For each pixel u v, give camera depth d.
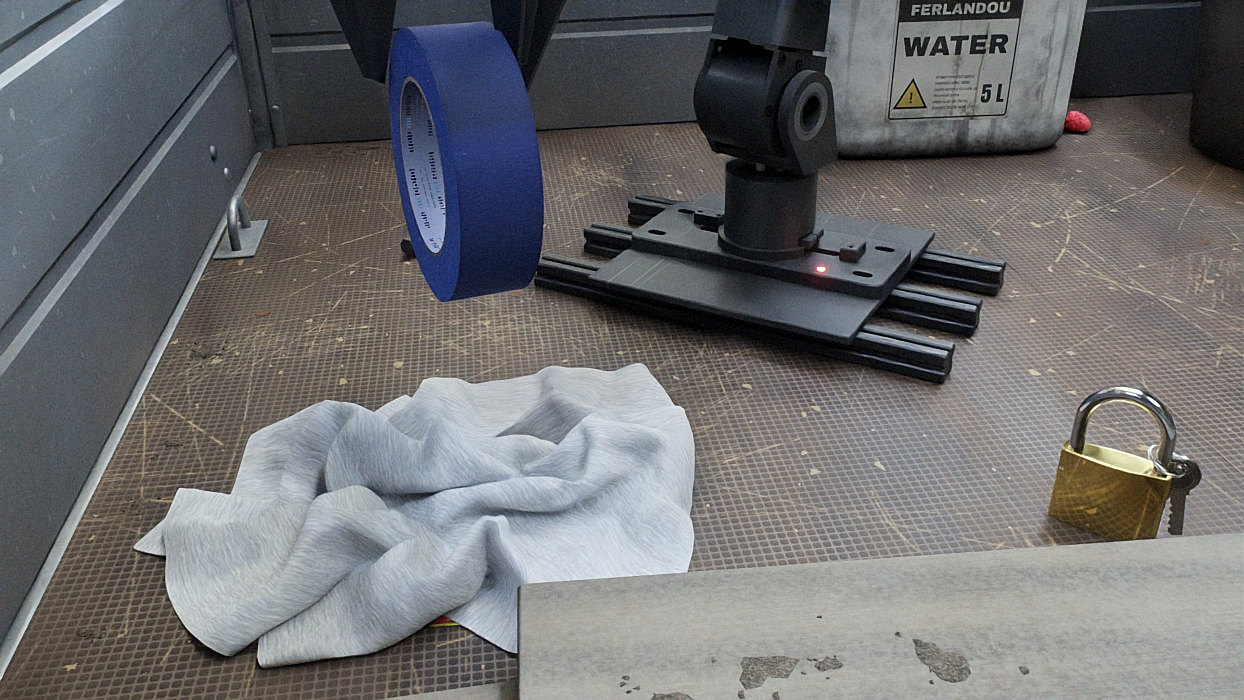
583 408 0.581
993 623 0.415
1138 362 0.677
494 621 0.481
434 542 0.512
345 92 1.080
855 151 1.015
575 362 0.691
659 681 0.392
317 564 0.482
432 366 0.690
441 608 0.469
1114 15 1.152
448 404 0.612
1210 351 0.688
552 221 0.904
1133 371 0.667
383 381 0.674
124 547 0.535
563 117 1.123
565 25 1.081
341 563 0.496
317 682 0.453
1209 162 1.001
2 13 0.526
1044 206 0.912
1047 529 0.533
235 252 0.853
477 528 0.480
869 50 0.970
